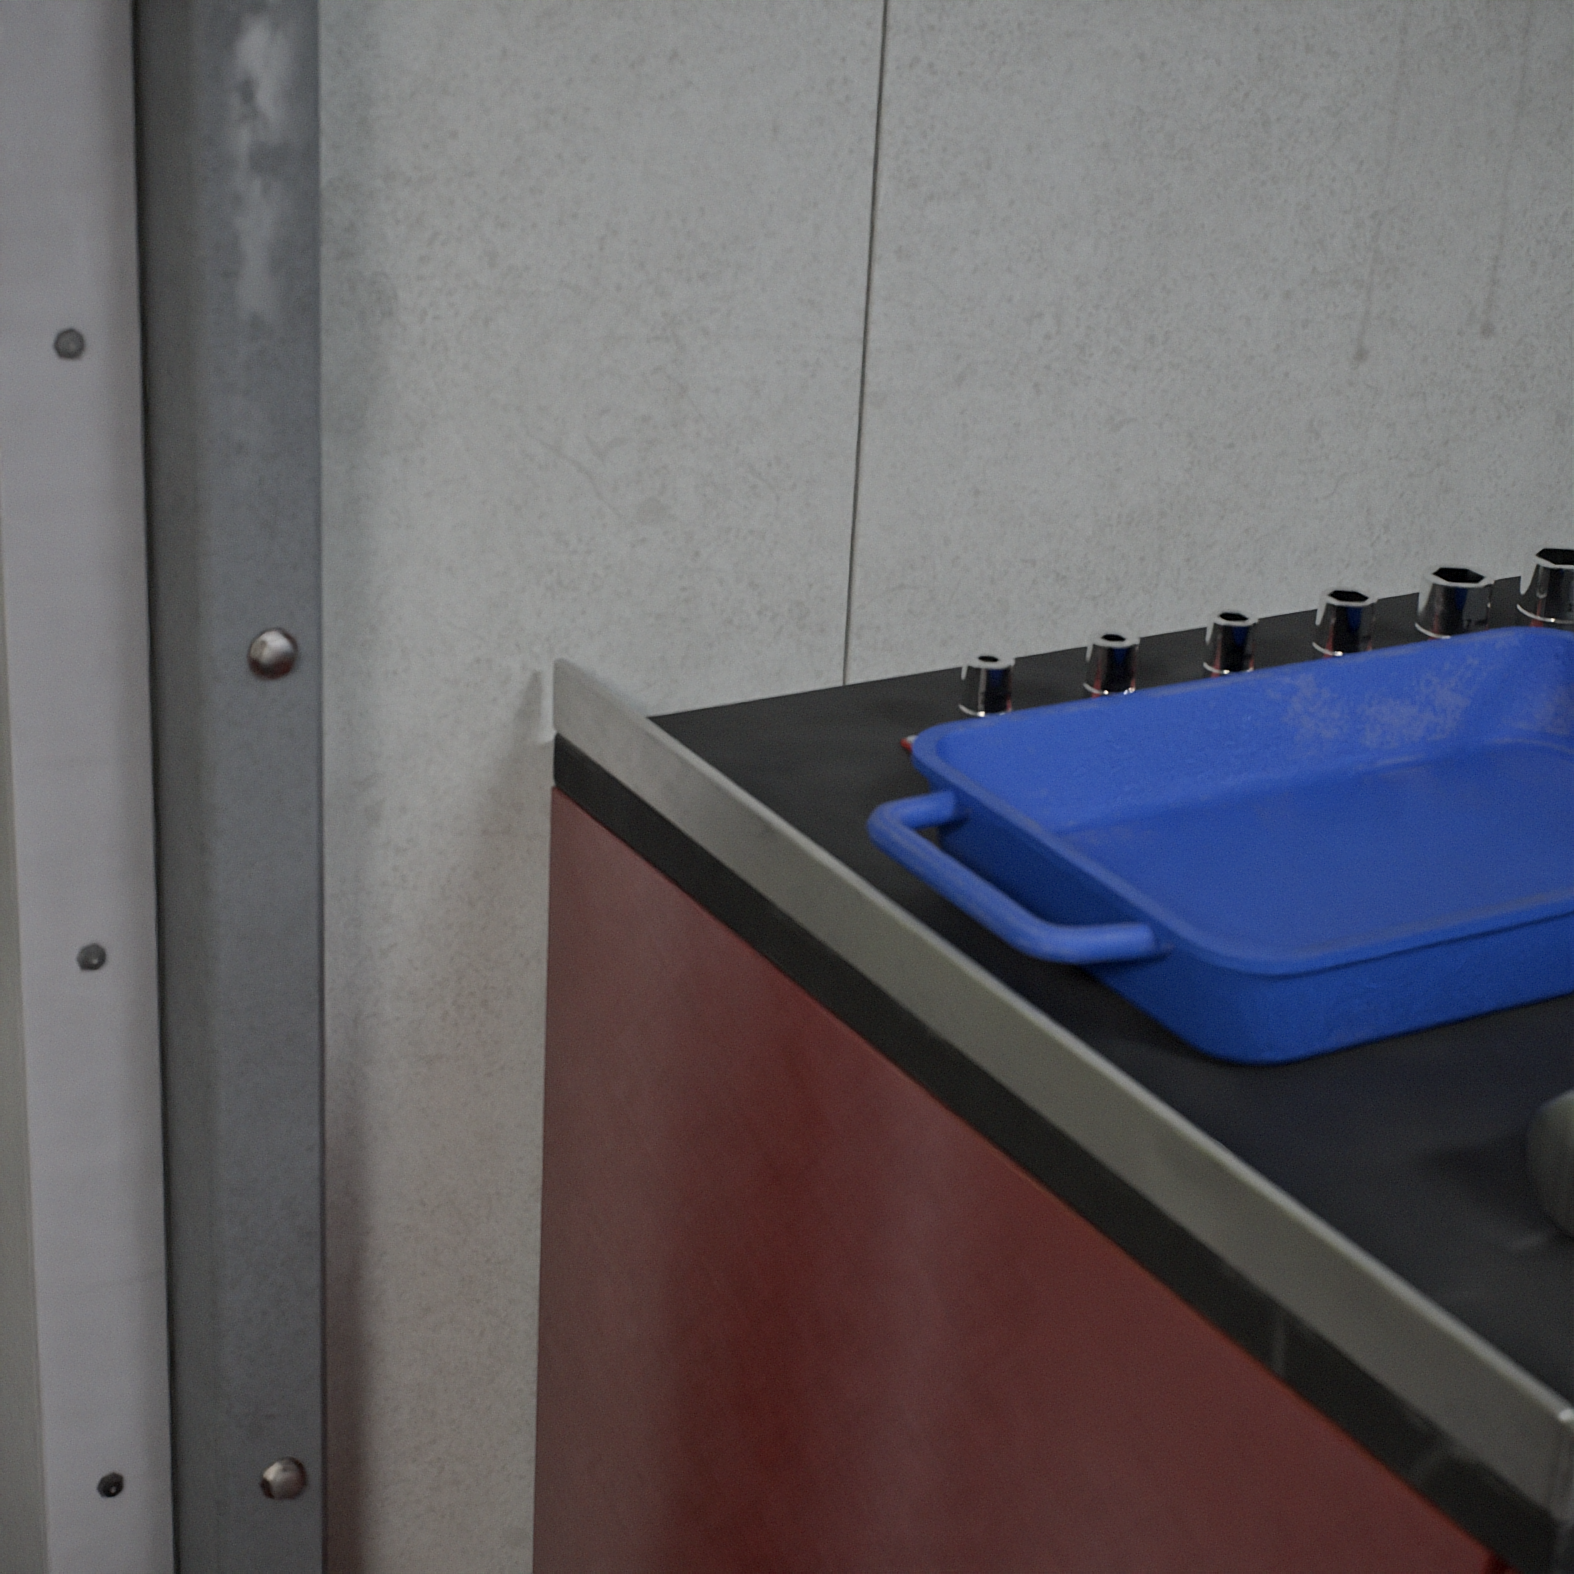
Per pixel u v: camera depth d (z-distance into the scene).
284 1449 1.122
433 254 1.037
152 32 0.949
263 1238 1.085
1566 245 1.280
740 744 1.108
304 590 1.005
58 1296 1.101
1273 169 1.194
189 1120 1.079
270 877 1.036
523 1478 1.242
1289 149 1.194
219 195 0.945
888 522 1.165
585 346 1.077
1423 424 1.276
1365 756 1.103
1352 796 1.082
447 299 1.046
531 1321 1.216
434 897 1.126
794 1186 1.007
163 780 1.048
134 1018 1.077
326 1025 1.123
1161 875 1.015
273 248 0.960
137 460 1.006
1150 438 1.211
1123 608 1.234
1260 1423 0.809
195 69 0.930
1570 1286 0.809
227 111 0.937
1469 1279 0.810
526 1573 1.260
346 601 1.067
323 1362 1.119
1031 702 1.158
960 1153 0.916
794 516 1.143
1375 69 1.200
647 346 1.089
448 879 1.126
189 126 0.937
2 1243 1.126
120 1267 1.109
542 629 1.108
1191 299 1.196
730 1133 1.040
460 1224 1.183
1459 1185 0.853
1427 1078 0.908
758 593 1.148
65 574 1.007
